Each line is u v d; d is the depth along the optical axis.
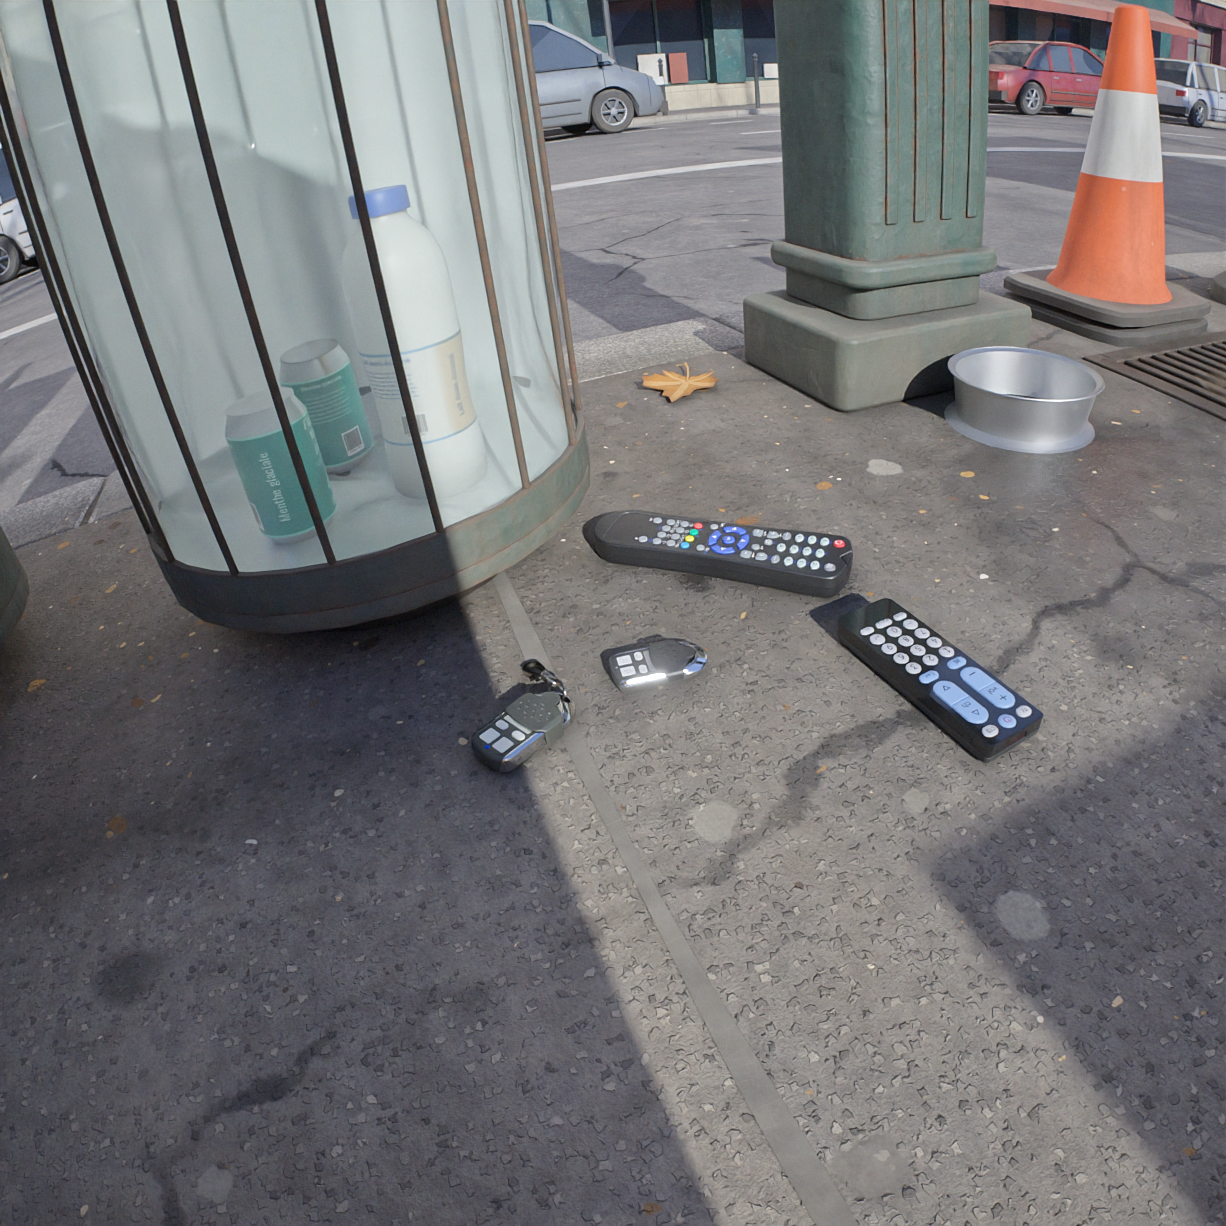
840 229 0.810
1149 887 0.352
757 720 0.490
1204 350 0.966
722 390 0.949
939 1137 0.277
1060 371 0.810
